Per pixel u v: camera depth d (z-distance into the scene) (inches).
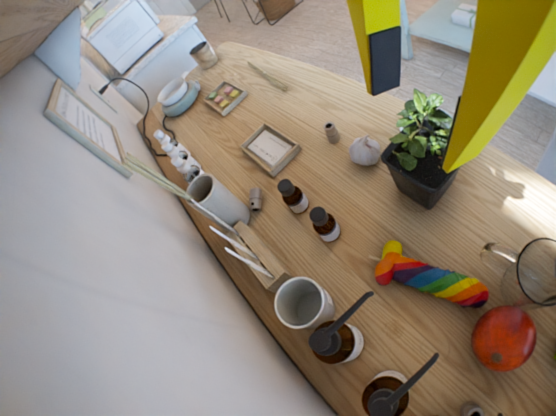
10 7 2.89
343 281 15.26
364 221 16.39
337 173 18.76
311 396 12.21
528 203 12.28
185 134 29.02
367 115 19.98
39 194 7.52
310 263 16.61
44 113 11.66
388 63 4.36
